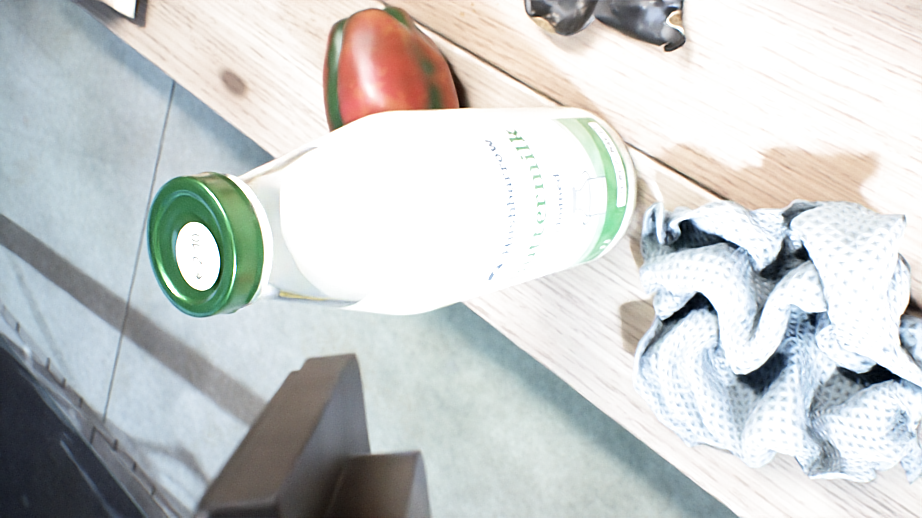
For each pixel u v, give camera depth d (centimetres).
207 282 28.7
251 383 206.4
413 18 54.8
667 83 44.8
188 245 29.1
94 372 252.2
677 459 47.3
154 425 235.7
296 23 61.3
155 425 235.4
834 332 38.8
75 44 235.3
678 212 42.0
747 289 40.3
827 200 40.7
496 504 164.2
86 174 240.5
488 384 161.5
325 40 59.7
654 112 45.5
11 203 270.5
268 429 7.5
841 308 35.3
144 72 217.0
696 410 44.3
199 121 205.6
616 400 49.2
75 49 235.6
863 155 39.5
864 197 39.7
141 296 231.3
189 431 225.5
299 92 62.0
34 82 251.7
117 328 241.0
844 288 35.1
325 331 187.7
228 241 27.8
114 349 243.5
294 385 8.7
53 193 253.3
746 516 45.2
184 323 220.5
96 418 256.2
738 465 45.1
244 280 28.4
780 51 41.1
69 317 257.1
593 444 148.9
